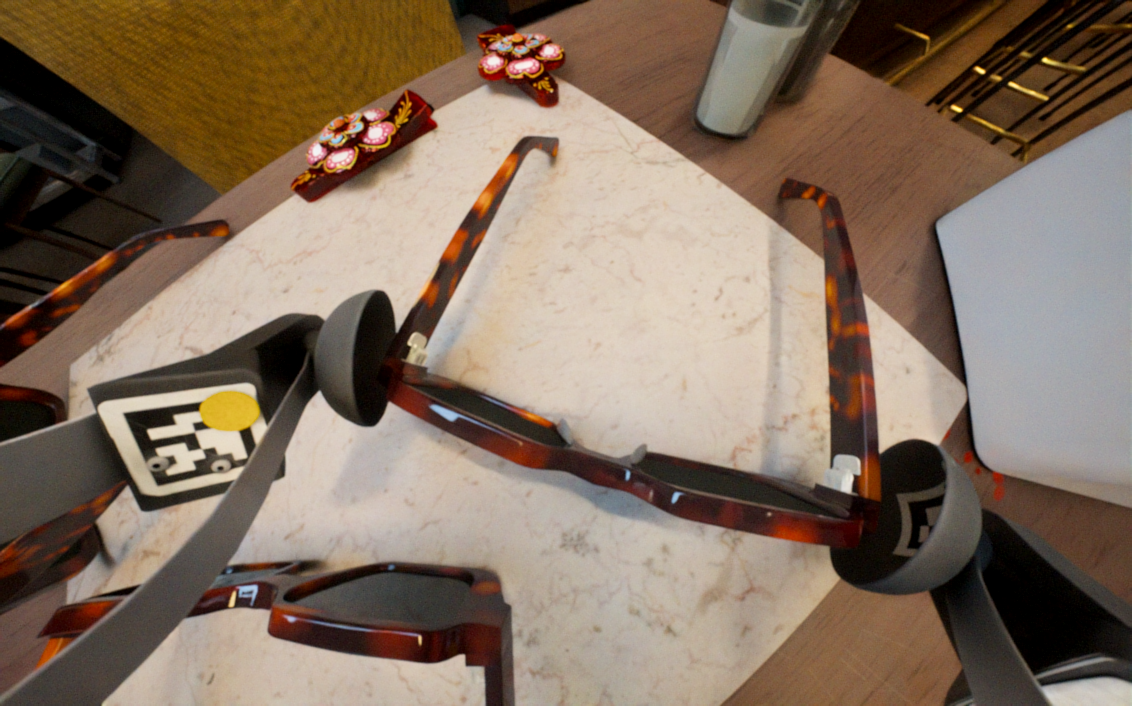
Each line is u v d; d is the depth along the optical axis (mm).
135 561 89
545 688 72
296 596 59
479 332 110
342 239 132
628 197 127
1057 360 65
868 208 118
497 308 113
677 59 165
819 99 146
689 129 141
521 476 92
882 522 61
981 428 80
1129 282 57
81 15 198
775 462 87
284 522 91
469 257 93
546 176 135
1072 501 74
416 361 78
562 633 76
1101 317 60
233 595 58
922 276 105
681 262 114
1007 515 75
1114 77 1164
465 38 1615
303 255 131
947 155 127
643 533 84
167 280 138
